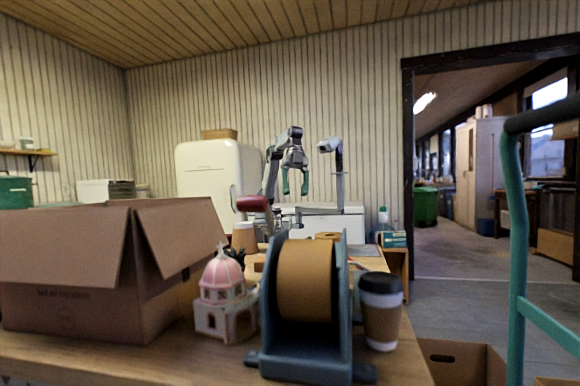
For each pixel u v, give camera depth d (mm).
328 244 372
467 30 2383
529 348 1586
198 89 3090
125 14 2266
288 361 330
